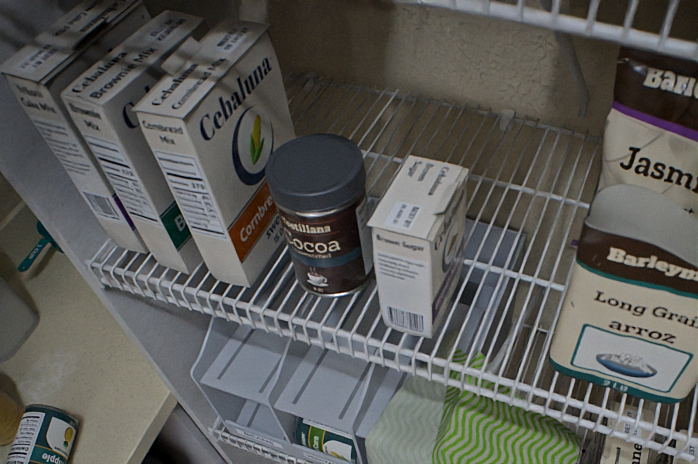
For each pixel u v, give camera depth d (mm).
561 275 906
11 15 432
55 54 419
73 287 927
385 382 796
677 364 434
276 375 756
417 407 771
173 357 787
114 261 605
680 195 451
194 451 1054
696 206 450
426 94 701
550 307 982
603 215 394
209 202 451
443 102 691
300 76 719
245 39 424
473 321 863
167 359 775
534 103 662
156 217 486
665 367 442
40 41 427
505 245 862
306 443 857
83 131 420
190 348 820
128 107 408
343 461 860
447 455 712
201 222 478
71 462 780
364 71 698
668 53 225
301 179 439
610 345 441
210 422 939
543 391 501
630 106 412
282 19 668
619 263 367
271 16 668
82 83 401
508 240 850
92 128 412
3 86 441
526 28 586
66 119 430
